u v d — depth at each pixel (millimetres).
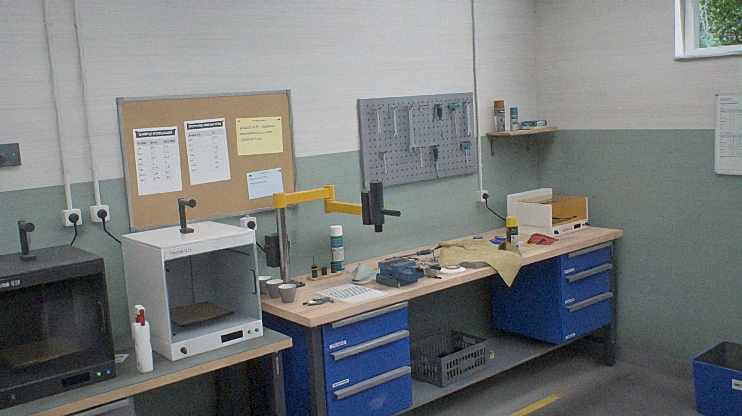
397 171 4265
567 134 4855
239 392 3711
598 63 4603
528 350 4495
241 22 3562
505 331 4995
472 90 4614
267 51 3665
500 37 4741
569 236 4466
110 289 3254
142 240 3001
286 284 3402
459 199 4614
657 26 4269
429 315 4524
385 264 3587
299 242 3874
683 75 4189
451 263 3862
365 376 3369
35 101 2998
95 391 2641
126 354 3007
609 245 4485
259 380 3675
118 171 3237
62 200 3095
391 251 4287
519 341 4665
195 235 3045
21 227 2699
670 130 4295
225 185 3561
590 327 4483
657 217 4435
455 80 4512
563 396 4277
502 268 3850
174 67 3364
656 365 4569
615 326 4769
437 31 4386
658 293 4498
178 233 3118
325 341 3208
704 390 3898
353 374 3322
